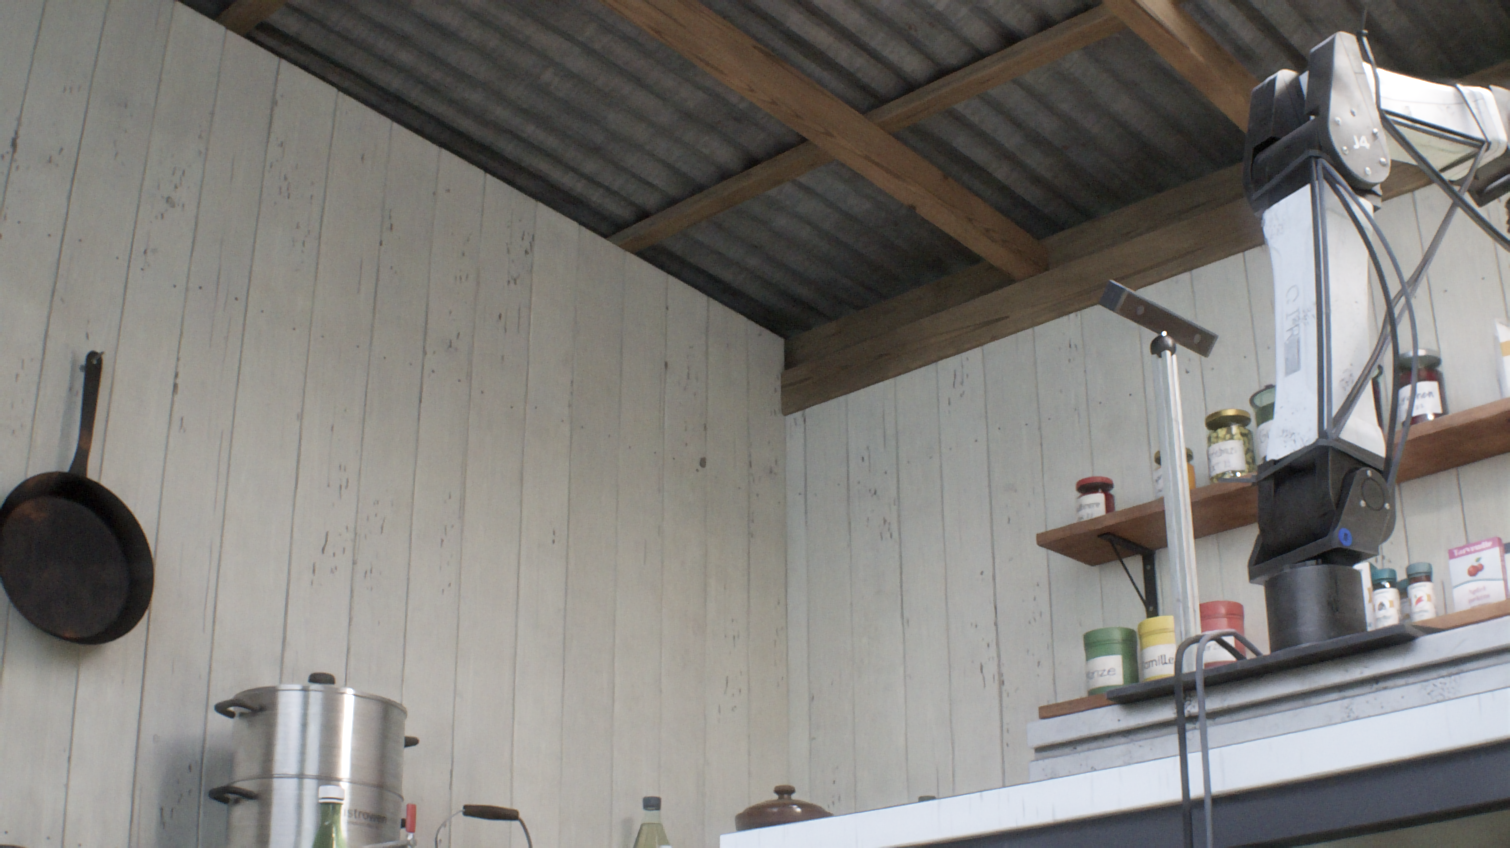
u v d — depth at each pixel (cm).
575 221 367.7
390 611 302.3
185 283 287.7
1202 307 326.3
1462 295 289.7
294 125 313.0
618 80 325.9
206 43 302.5
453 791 302.0
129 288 279.3
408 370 318.9
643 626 345.8
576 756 324.6
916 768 343.2
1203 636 100.6
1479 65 303.3
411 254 326.3
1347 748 95.9
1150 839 104.0
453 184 338.4
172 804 261.5
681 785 342.0
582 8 305.5
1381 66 306.5
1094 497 317.2
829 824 119.8
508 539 326.3
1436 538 281.9
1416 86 131.3
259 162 305.2
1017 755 328.0
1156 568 318.3
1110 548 317.6
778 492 385.5
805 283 388.7
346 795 247.4
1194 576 177.6
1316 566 107.8
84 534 260.8
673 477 362.7
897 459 368.4
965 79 313.2
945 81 316.5
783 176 343.7
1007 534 343.6
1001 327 356.4
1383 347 115.9
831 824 119.7
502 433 331.8
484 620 317.1
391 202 325.8
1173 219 341.0
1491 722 90.5
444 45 317.5
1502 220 287.7
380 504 306.7
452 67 322.4
